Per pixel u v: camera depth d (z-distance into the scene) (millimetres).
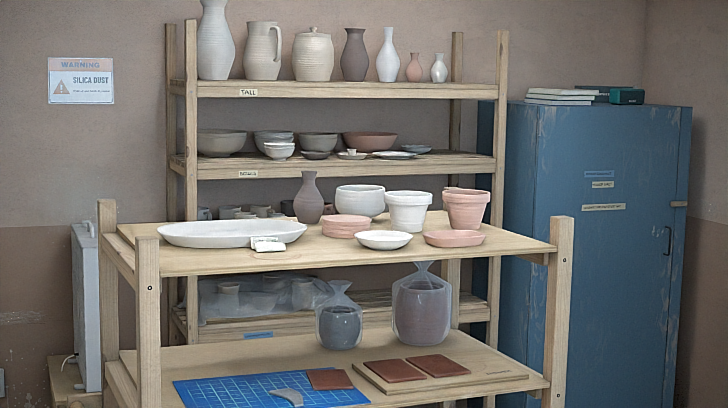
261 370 2186
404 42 4302
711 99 4302
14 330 3887
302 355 2304
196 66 3543
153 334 1784
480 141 4449
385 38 4050
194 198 3605
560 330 2128
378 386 2071
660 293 4300
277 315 3871
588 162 4076
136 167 3970
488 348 2432
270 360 2260
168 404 1955
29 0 3739
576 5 4578
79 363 3725
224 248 2003
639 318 4278
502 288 4298
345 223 2142
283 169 3713
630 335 4274
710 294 4348
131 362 2221
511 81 4513
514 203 4176
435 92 3889
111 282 2243
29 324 3905
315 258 1920
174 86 3823
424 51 4341
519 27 4489
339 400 1992
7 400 3914
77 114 3860
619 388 4292
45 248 3887
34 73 3782
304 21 4132
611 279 4197
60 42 3801
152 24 3915
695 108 4404
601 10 4629
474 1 4393
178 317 3867
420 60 4340
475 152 4497
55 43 3794
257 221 2197
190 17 3964
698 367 4436
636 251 4223
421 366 2176
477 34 4420
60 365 3797
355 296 4263
